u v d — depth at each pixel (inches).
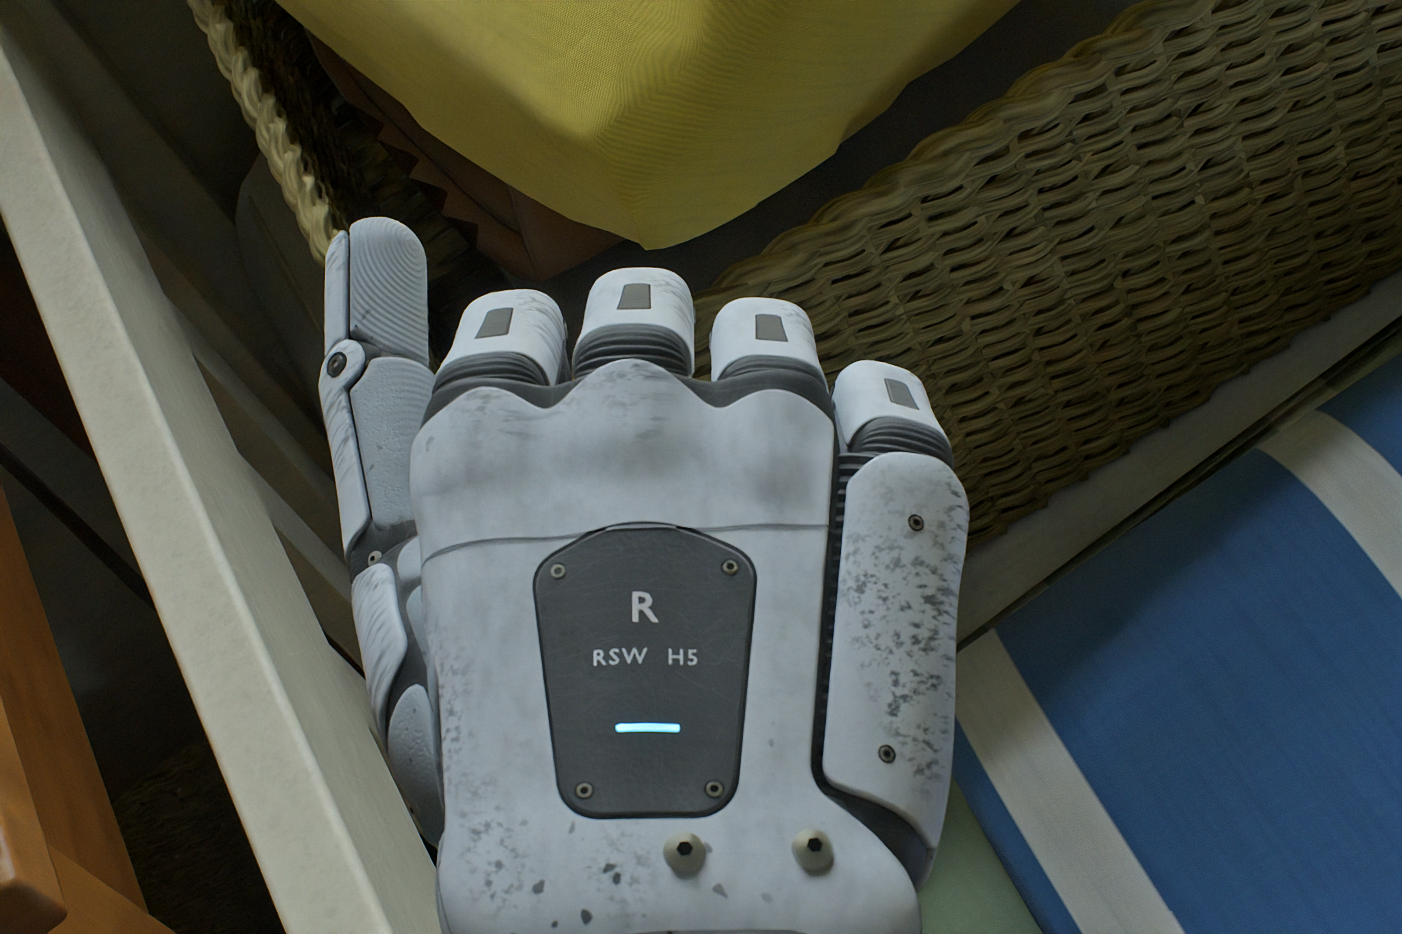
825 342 22.90
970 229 22.74
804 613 10.71
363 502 12.11
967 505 11.40
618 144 20.22
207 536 22.54
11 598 26.29
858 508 11.03
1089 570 24.07
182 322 30.66
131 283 27.50
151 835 45.84
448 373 11.61
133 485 23.42
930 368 23.97
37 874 18.63
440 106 22.80
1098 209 23.45
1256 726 21.28
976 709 23.17
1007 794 22.05
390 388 12.48
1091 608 23.21
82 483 44.50
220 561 22.26
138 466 23.57
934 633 10.86
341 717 22.66
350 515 12.15
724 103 20.29
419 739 10.85
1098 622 22.92
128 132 36.83
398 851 21.14
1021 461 25.89
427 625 10.95
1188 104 22.89
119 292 26.29
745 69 20.24
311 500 32.63
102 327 25.22
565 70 20.43
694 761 10.26
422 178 27.06
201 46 39.28
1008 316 23.88
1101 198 23.34
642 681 10.45
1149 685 21.93
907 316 23.25
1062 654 22.89
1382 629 21.28
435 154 27.21
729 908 9.86
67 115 31.45
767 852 10.01
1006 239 23.14
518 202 24.85
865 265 22.37
